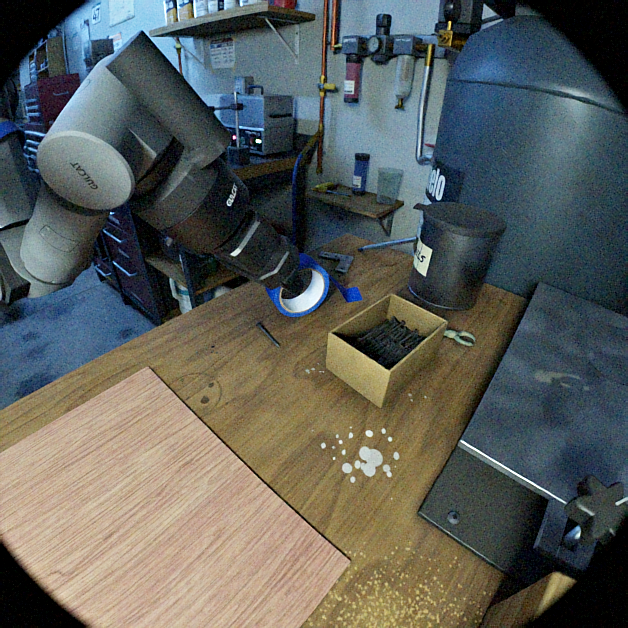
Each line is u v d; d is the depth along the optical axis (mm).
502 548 217
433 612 190
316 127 1298
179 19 1273
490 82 472
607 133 389
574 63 375
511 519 233
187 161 249
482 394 344
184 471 268
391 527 238
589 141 407
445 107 609
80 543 214
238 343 401
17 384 1443
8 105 357
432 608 193
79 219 273
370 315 388
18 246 339
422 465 279
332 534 234
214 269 1335
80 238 298
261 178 1243
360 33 1012
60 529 219
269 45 1258
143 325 1838
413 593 201
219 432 301
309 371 366
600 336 359
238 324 430
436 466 278
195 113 222
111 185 211
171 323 428
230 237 316
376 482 267
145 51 184
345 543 229
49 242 294
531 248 526
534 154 462
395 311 409
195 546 221
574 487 218
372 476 271
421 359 352
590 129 399
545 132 438
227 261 370
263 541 227
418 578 209
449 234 412
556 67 393
